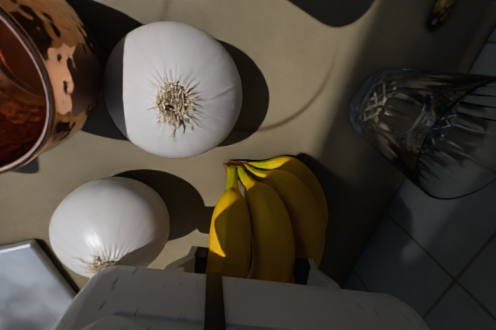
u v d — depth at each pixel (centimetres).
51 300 27.3
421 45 22.8
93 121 20.5
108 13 17.4
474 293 22.2
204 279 16.3
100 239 17.6
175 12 18.1
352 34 21.2
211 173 24.9
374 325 14.2
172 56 13.4
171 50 13.5
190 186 25.1
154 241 19.9
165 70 13.2
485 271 21.7
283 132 24.3
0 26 16.5
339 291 16.6
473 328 22.0
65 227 17.8
